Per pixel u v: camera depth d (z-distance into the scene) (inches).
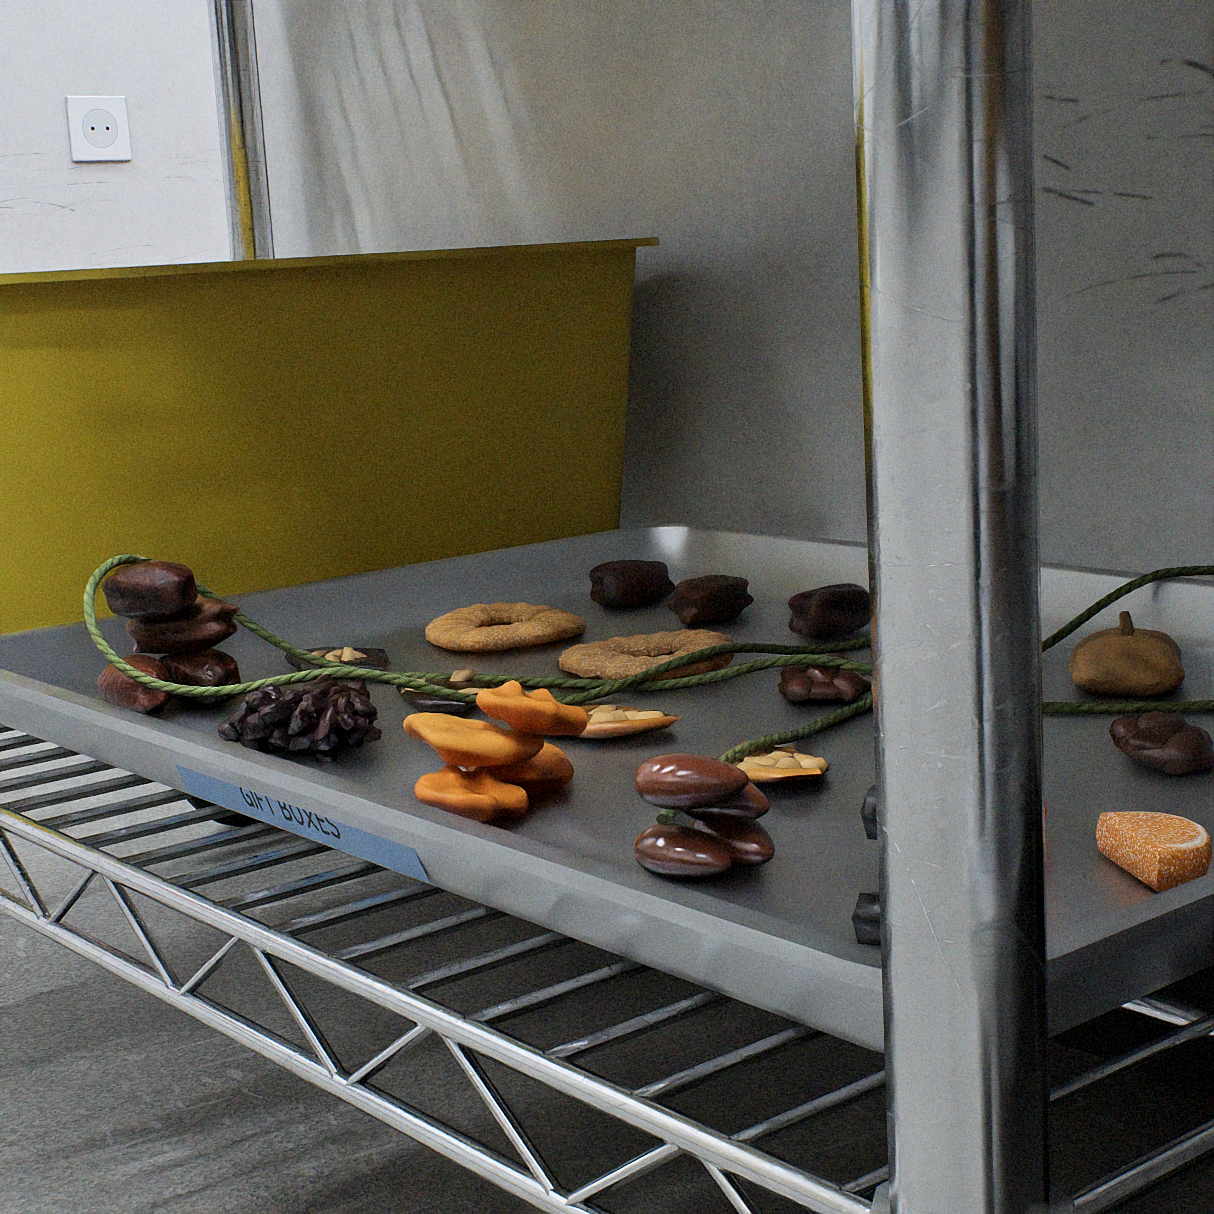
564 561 33.37
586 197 42.75
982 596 10.97
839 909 17.28
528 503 37.75
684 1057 36.33
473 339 36.25
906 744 11.26
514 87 44.07
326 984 40.97
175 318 32.46
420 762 23.02
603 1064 36.22
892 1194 12.04
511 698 20.20
